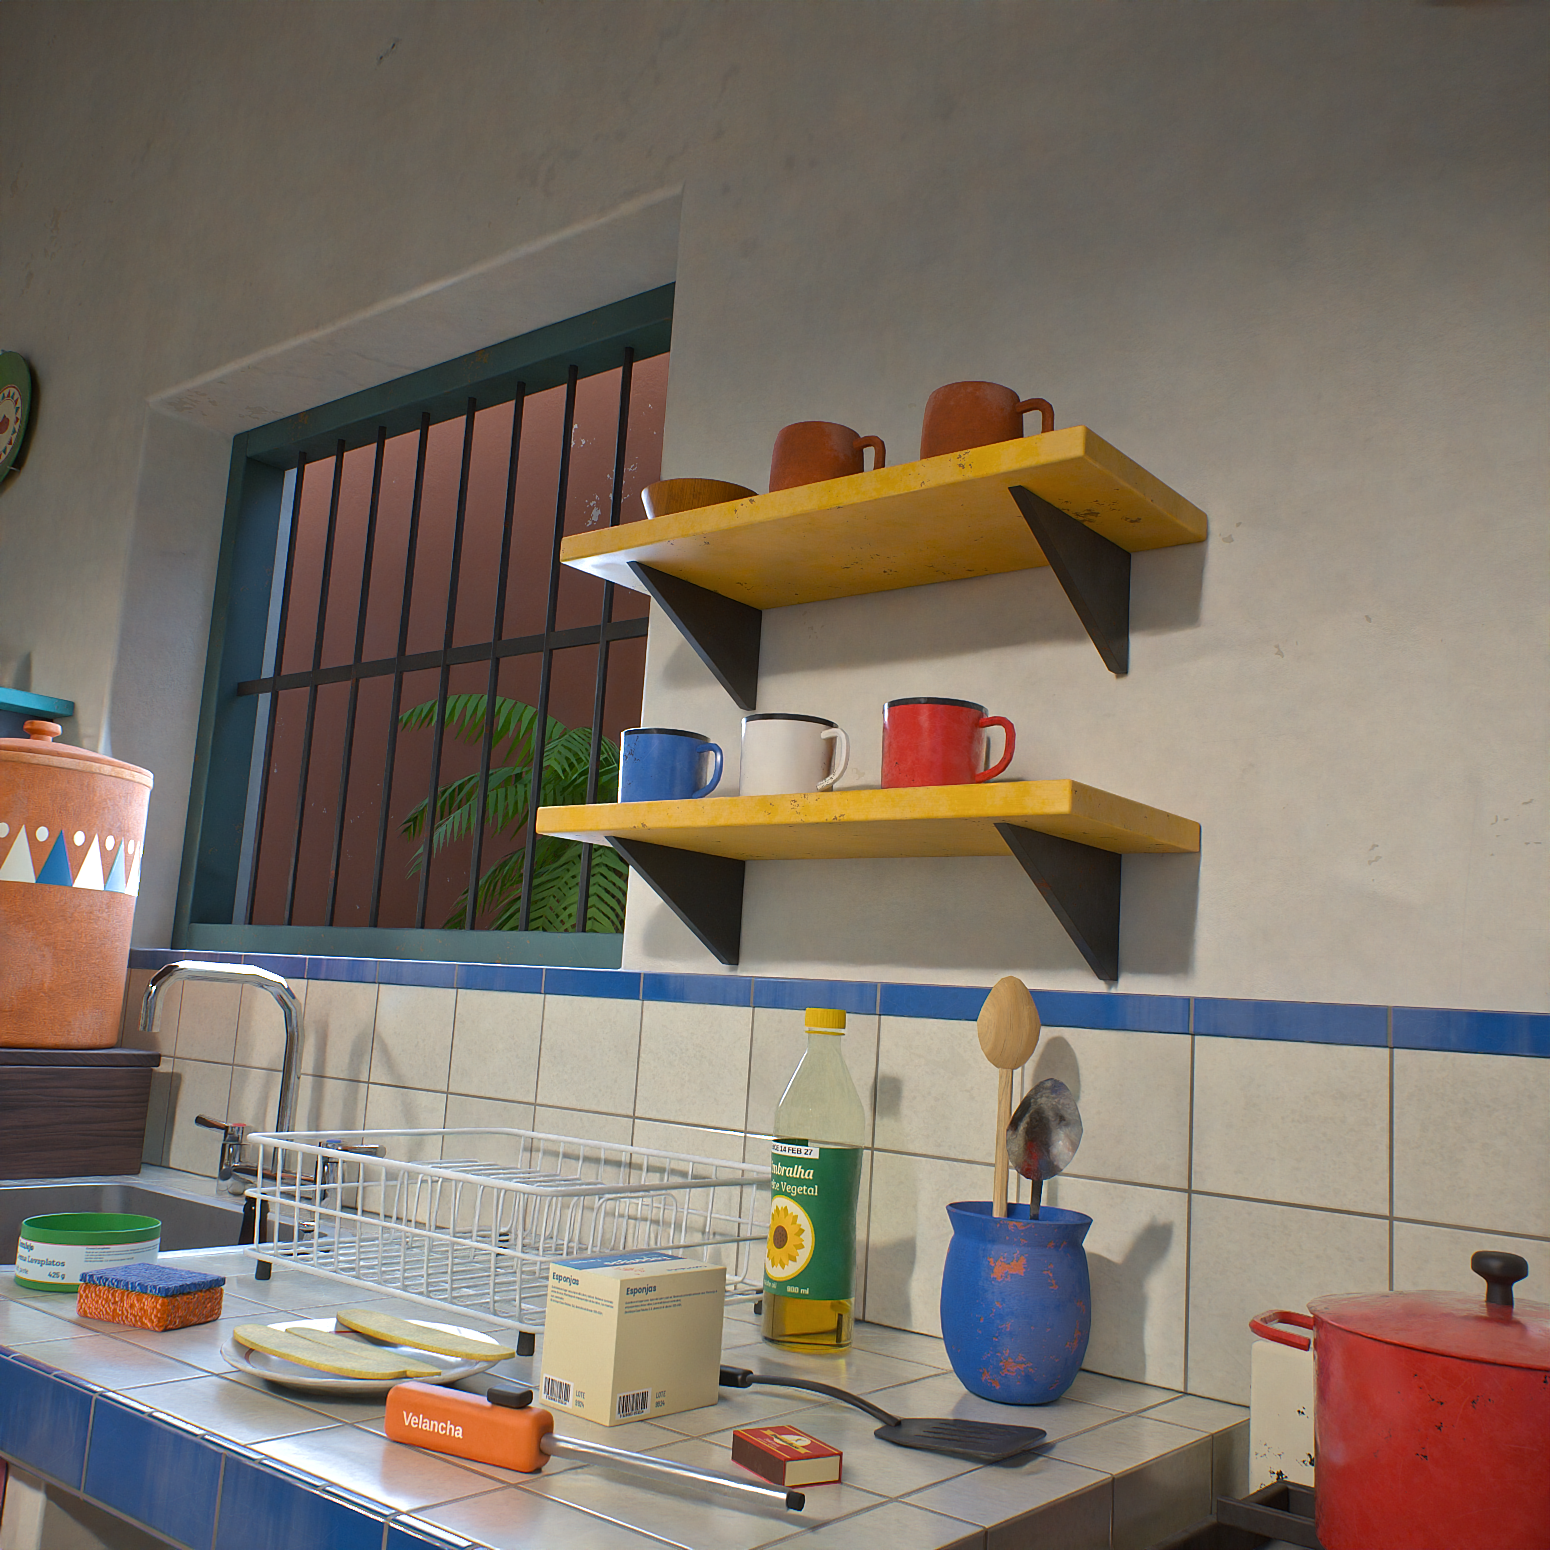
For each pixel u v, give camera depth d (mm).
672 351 1700
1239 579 1225
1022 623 1349
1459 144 1167
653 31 1808
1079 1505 885
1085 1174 1220
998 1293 1063
